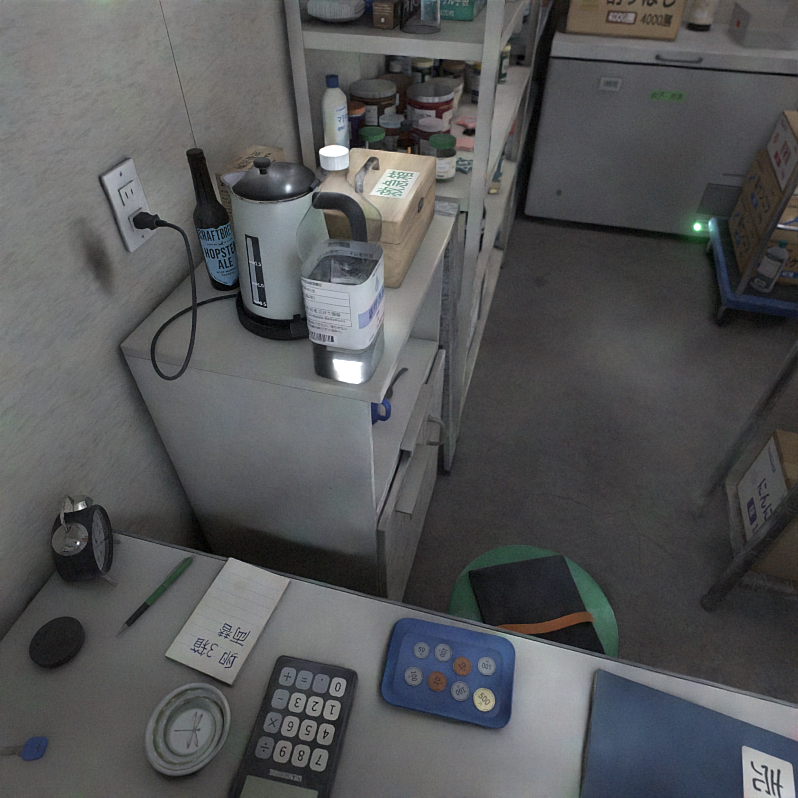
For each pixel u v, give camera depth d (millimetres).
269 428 910
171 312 924
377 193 962
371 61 1763
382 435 1162
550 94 2623
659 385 2157
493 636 733
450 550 1645
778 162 2269
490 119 1203
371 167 987
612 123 2639
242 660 716
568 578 1093
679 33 2595
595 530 1697
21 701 688
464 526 1704
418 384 1273
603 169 2788
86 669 715
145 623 757
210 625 748
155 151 884
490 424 2005
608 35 2532
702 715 669
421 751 652
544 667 720
